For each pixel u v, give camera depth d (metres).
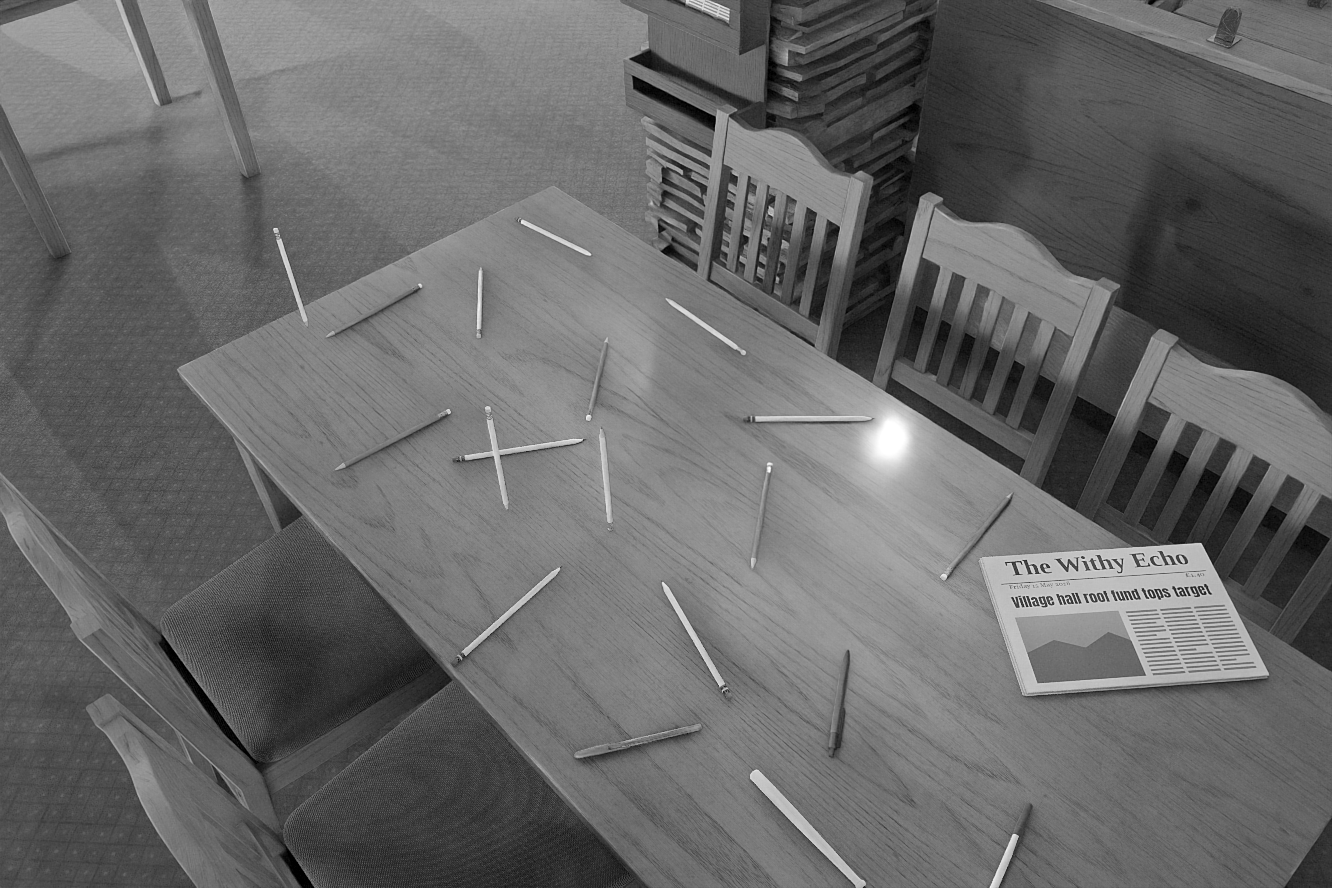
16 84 3.992
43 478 2.543
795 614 1.320
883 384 2.001
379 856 1.404
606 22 4.228
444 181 3.428
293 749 1.555
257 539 2.396
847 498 1.452
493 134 3.630
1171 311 2.237
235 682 1.604
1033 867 1.092
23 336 2.924
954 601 1.328
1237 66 1.887
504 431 1.557
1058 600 1.316
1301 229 1.947
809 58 2.174
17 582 2.323
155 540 2.400
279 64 4.044
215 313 2.975
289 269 1.648
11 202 3.408
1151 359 1.532
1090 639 1.275
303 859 1.421
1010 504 1.438
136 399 2.732
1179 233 2.134
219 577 1.749
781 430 1.546
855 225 1.866
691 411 1.578
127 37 4.251
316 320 1.748
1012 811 1.135
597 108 3.740
